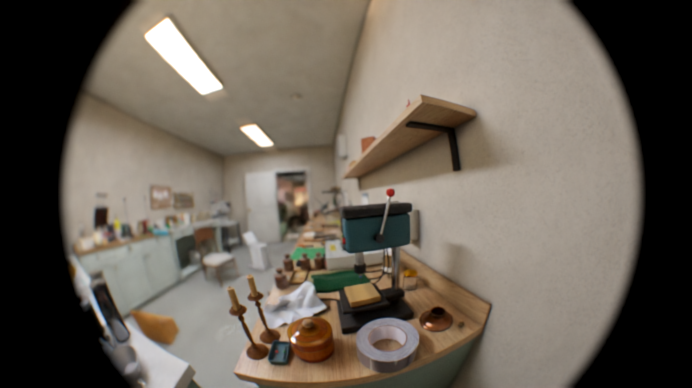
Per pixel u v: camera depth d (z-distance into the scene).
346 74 1.709
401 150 0.640
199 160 2.975
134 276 0.592
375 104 0.984
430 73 0.419
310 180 4.639
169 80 0.799
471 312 0.292
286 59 1.299
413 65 0.498
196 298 1.269
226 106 1.848
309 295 0.451
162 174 1.742
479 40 0.197
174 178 2.103
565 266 0.094
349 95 1.824
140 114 0.883
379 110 0.929
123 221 0.763
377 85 0.902
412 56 0.485
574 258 0.079
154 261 1.032
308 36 1.039
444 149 0.438
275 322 0.351
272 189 4.366
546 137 0.137
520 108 0.176
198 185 2.965
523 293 0.171
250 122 2.573
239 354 0.718
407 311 0.366
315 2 0.664
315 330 0.265
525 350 0.101
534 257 0.167
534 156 0.170
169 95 1.011
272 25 0.807
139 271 0.705
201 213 2.546
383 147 0.590
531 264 0.170
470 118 0.309
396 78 0.653
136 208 1.076
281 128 3.122
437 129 0.383
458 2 0.174
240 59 1.088
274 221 4.362
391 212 0.379
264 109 2.252
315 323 0.289
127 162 0.850
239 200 4.256
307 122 3.027
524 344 0.112
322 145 4.652
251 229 4.140
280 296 0.496
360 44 1.124
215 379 0.370
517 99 0.176
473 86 0.277
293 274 0.677
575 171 0.088
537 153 0.163
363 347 0.238
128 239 0.646
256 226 4.191
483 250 0.305
